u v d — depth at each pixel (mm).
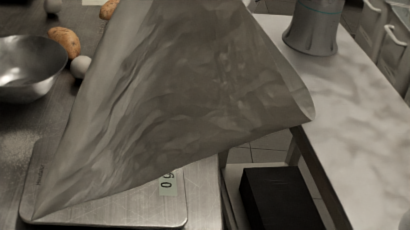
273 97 410
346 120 1049
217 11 389
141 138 474
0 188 638
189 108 456
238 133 448
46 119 773
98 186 435
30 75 849
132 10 356
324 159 931
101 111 371
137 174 505
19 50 845
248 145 2230
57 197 380
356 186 879
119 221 603
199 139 473
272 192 1541
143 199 640
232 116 440
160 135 483
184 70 431
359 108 1096
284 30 1374
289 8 3608
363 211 827
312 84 1153
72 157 370
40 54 849
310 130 1002
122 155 456
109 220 602
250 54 400
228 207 1618
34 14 1067
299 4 1249
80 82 870
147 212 622
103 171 426
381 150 978
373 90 1173
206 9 390
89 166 394
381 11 2175
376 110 1100
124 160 468
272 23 1401
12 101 757
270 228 1416
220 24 395
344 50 1328
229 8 385
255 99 419
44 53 847
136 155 485
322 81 1171
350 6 3854
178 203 643
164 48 412
